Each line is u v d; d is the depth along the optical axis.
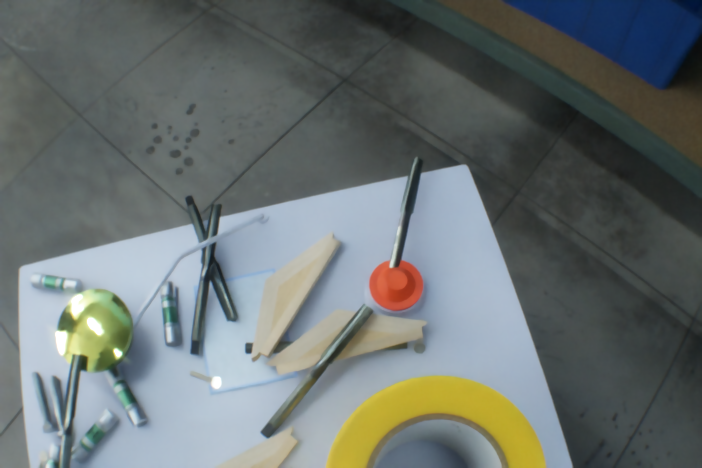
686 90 0.914
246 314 0.453
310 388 0.415
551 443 0.408
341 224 0.491
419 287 0.451
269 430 0.406
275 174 1.024
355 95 1.106
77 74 1.149
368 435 0.318
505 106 1.098
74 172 1.030
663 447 0.802
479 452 0.349
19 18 1.262
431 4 0.981
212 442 0.408
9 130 1.084
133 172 1.028
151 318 0.452
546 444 0.408
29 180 1.023
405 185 0.509
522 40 0.949
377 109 1.091
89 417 0.412
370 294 0.451
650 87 0.912
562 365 0.870
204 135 1.063
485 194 1.008
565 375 0.863
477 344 0.445
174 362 0.436
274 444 0.402
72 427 0.387
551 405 0.422
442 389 0.330
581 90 0.895
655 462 0.791
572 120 1.088
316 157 1.041
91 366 0.397
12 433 0.799
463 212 0.497
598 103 0.884
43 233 0.970
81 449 0.388
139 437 0.407
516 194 1.010
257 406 0.422
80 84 1.135
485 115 1.086
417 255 0.479
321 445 0.410
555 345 0.885
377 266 0.459
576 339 0.889
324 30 1.189
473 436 0.334
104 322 0.409
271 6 1.228
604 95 0.898
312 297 0.462
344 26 1.194
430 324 0.452
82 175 1.026
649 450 0.801
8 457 0.779
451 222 0.493
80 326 0.405
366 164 1.034
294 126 1.073
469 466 0.396
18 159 1.048
